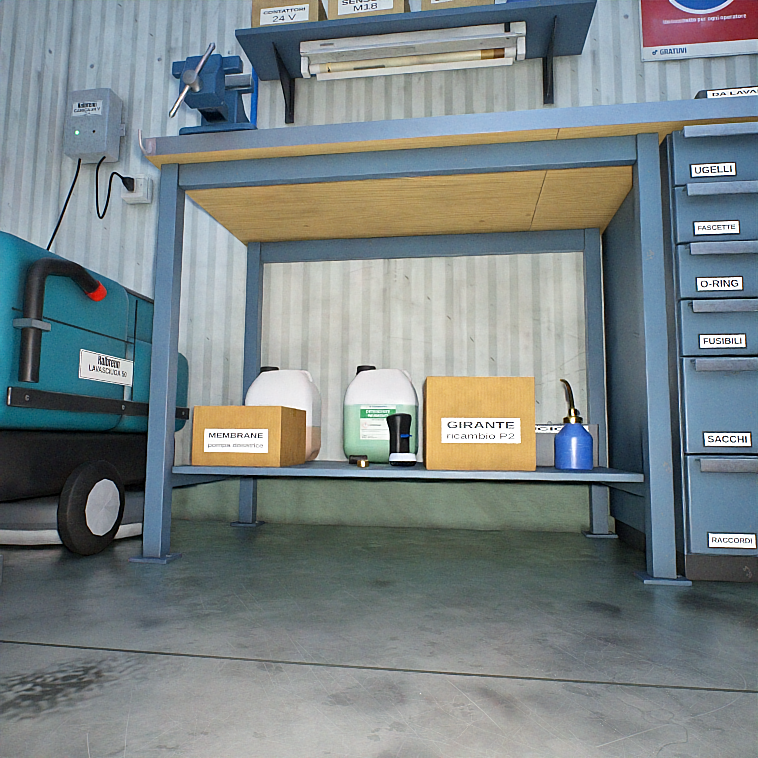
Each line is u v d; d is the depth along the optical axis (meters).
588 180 1.326
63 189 1.960
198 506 1.778
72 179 1.959
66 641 0.708
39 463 1.133
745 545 1.000
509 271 1.717
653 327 1.079
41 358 1.092
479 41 1.633
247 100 1.891
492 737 0.489
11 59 1.752
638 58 1.721
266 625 0.781
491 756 0.459
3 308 1.010
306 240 1.744
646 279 1.090
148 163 1.930
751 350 1.032
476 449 1.183
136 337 1.544
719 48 1.680
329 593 0.948
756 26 1.671
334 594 0.942
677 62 1.706
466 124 1.128
